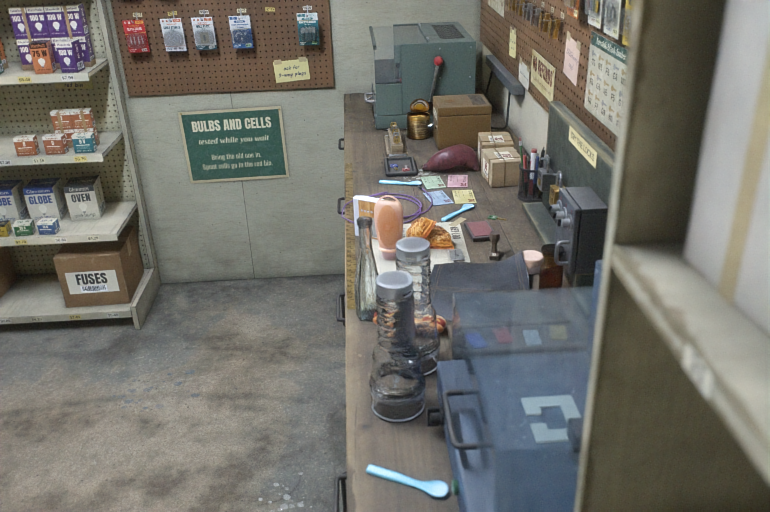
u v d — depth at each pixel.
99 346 3.077
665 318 0.475
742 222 0.457
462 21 3.081
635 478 0.680
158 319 3.260
